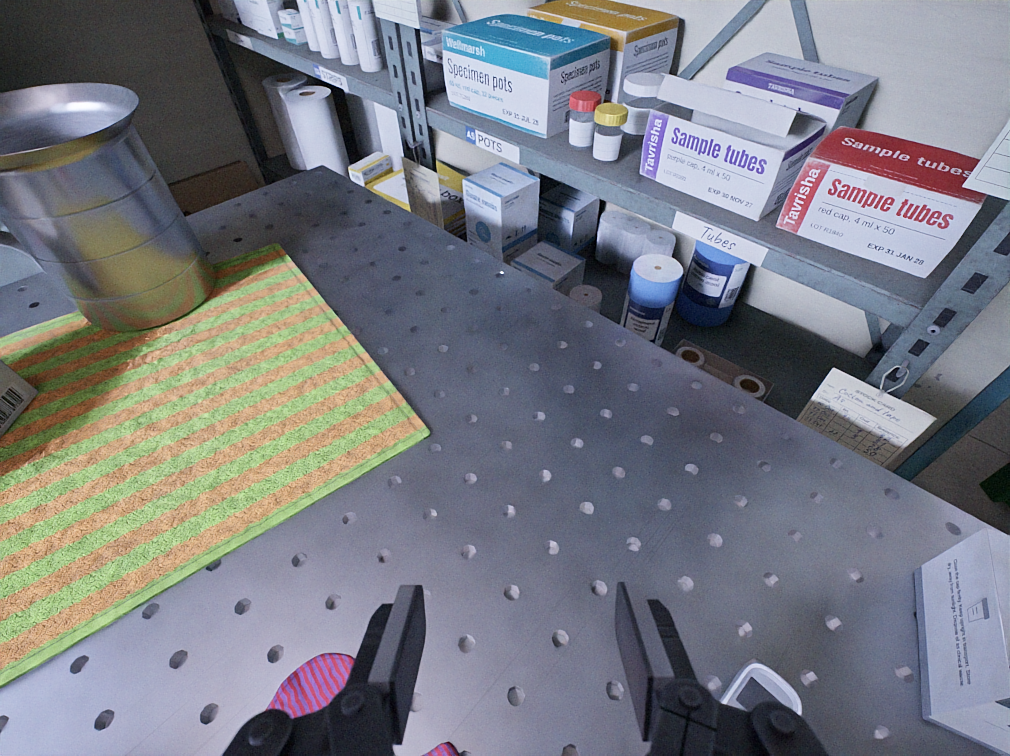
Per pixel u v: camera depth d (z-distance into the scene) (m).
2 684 0.349
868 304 0.507
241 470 0.466
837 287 0.519
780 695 0.309
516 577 0.403
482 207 0.924
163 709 0.342
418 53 0.794
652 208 0.623
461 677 0.355
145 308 0.576
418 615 0.149
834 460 0.483
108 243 0.516
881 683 0.353
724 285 0.911
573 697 0.347
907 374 0.498
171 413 0.511
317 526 0.432
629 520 0.436
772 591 0.396
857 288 0.506
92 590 0.392
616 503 0.447
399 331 0.601
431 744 0.329
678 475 0.467
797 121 0.589
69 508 0.439
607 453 0.483
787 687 0.310
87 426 0.500
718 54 0.836
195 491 0.451
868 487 0.459
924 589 0.385
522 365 0.563
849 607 0.388
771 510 0.443
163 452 0.479
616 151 0.661
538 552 0.417
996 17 0.605
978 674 0.306
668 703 0.112
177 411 0.513
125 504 0.442
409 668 0.136
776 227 0.567
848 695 0.348
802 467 0.473
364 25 0.877
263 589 0.396
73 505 0.441
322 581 0.400
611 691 0.360
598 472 0.469
